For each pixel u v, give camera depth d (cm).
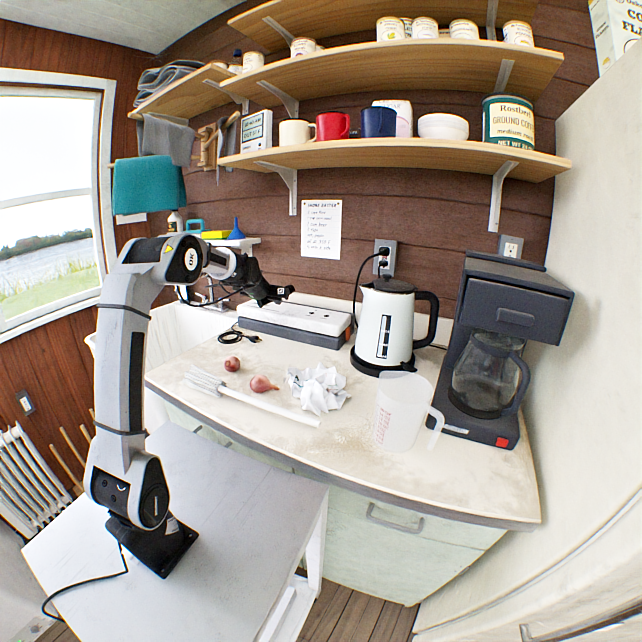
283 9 44.7
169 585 20.5
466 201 66.3
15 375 70.2
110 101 79.7
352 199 80.5
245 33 55.4
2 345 63.8
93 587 16.0
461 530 36.8
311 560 49.3
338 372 67.5
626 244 22.0
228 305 120.7
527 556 26.6
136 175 81.1
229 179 97.2
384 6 41.7
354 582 64.6
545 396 44.5
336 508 48.8
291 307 88.2
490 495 32.7
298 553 28.0
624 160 19.1
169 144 71.2
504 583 27.8
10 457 57.0
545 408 43.0
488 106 41.3
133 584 18.8
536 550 25.2
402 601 59.6
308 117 75.5
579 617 13.5
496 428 41.2
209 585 21.9
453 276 75.4
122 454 20.7
